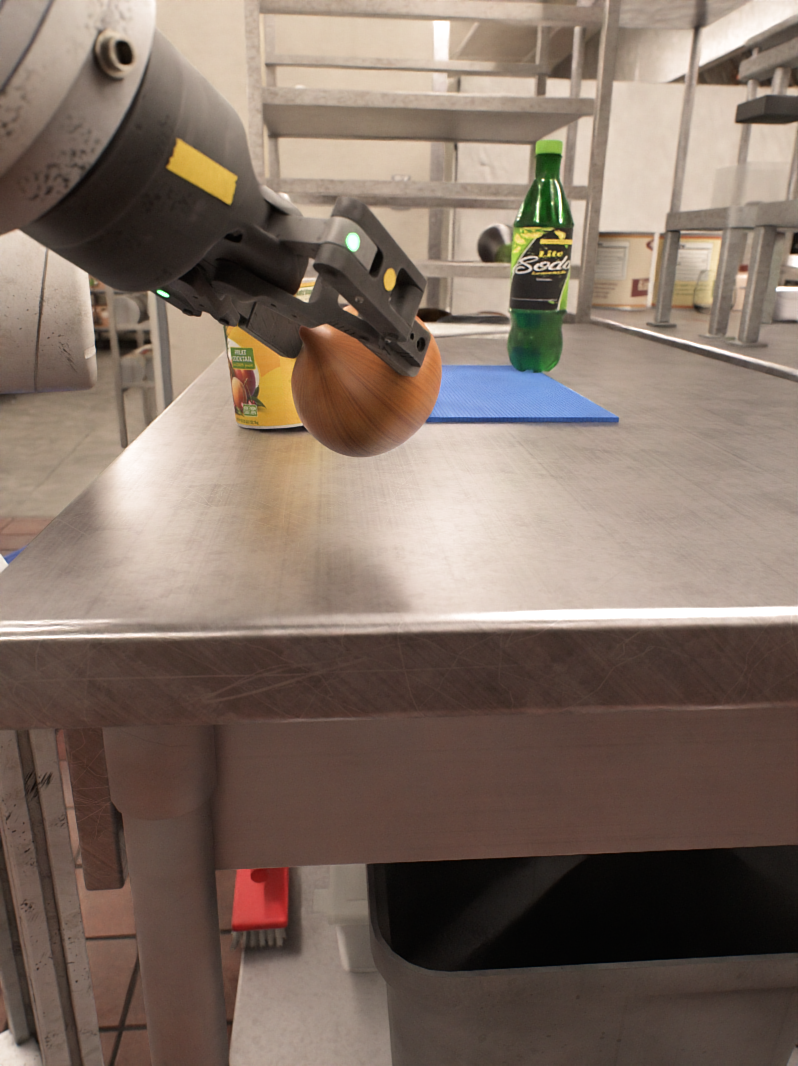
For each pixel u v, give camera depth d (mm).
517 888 721
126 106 209
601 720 396
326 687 298
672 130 2989
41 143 201
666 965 472
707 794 416
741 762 411
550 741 397
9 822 557
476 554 355
